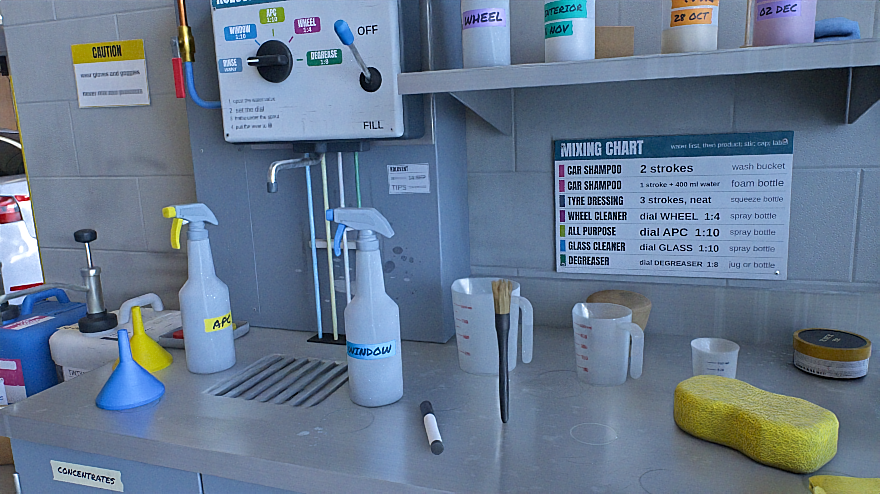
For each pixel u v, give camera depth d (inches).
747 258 47.60
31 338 60.24
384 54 42.52
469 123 53.48
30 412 41.03
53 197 72.12
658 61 32.21
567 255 52.34
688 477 30.61
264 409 39.91
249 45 46.03
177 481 37.36
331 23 43.45
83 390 44.17
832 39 34.67
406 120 43.86
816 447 29.97
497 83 35.28
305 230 52.69
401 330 51.27
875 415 35.99
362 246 38.56
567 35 34.44
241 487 35.67
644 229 49.80
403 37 42.88
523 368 44.67
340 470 32.48
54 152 70.80
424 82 36.76
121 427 38.34
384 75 42.81
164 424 38.48
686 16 32.26
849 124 44.02
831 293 45.65
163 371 47.01
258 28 45.51
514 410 38.31
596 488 30.00
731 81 46.05
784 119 45.33
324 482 32.79
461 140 52.28
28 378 60.80
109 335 56.72
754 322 47.72
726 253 48.04
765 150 45.84
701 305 48.82
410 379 43.58
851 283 45.83
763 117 45.76
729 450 32.88
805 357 41.74
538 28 50.08
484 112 45.03
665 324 50.04
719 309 48.41
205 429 37.59
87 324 56.47
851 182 44.61
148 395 41.68
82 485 40.40
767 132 45.58
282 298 54.81
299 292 54.07
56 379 62.58
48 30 67.71
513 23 50.68
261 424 37.91
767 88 45.34
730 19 45.34
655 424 35.90
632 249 50.41
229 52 46.73
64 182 71.09
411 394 41.17
